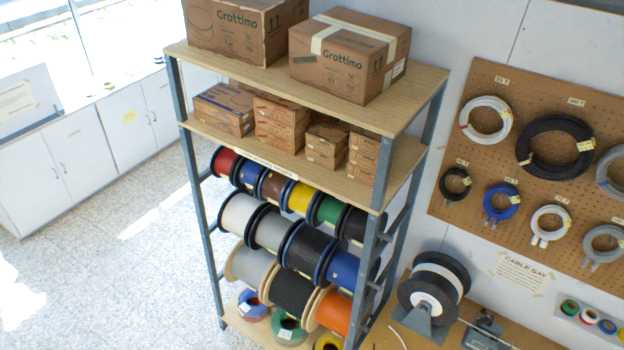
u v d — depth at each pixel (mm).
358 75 1250
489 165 1627
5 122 2963
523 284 1878
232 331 2864
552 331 1936
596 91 1291
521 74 1382
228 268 2528
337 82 1312
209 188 3921
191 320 2916
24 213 3249
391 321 2010
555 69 1339
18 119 3031
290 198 1855
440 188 1763
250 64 1490
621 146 1302
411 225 2065
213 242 3441
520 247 1753
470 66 1484
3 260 3239
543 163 1473
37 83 3048
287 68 1483
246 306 2715
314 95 1349
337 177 1542
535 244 1646
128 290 3078
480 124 1556
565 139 1416
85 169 3567
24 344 2746
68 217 3595
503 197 1600
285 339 2544
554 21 1269
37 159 3173
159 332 2842
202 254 3346
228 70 1458
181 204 3754
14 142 2991
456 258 2019
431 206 1898
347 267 1987
